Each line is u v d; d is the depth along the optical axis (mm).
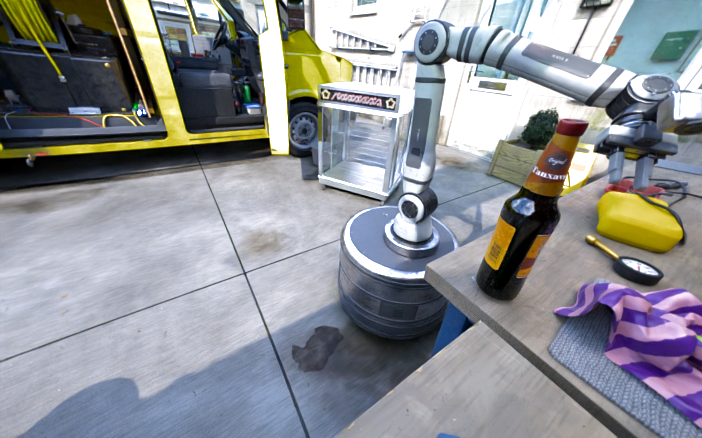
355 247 1170
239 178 2713
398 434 236
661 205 611
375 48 4951
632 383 329
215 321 1304
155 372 1101
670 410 310
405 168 1064
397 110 1947
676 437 290
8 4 2010
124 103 2444
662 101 559
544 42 2946
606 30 2566
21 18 2089
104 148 2292
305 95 2988
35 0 2055
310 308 1399
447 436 235
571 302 434
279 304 1409
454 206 2491
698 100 495
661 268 528
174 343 1203
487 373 286
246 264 1650
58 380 1075
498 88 3400
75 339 1209
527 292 445
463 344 312
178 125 2479
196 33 4362
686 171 1033
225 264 1640
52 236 1783
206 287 1479
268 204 2300
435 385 271
